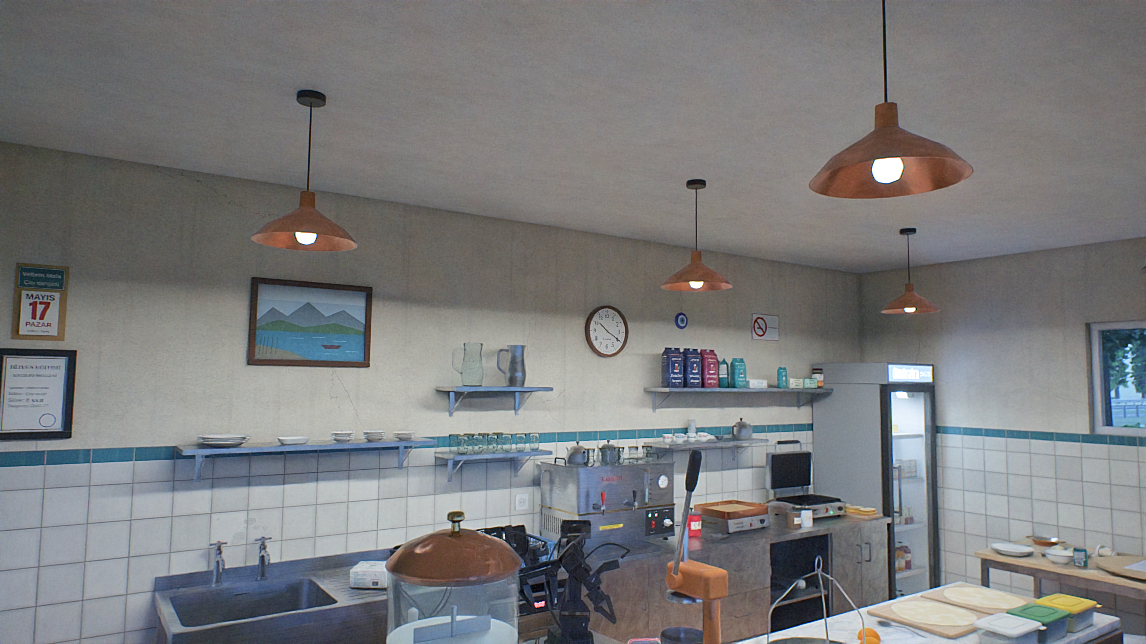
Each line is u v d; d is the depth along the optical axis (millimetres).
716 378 4710
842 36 1924
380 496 3631
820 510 4841
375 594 3069
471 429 3935
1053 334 4800
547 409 4216
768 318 5336
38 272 2897
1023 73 2139
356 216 3644
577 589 2473
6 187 2859
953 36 1917
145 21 1884
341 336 3559
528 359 4163
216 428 3231
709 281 3134
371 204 3691
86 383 2969
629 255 4630
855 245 4797
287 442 3228
